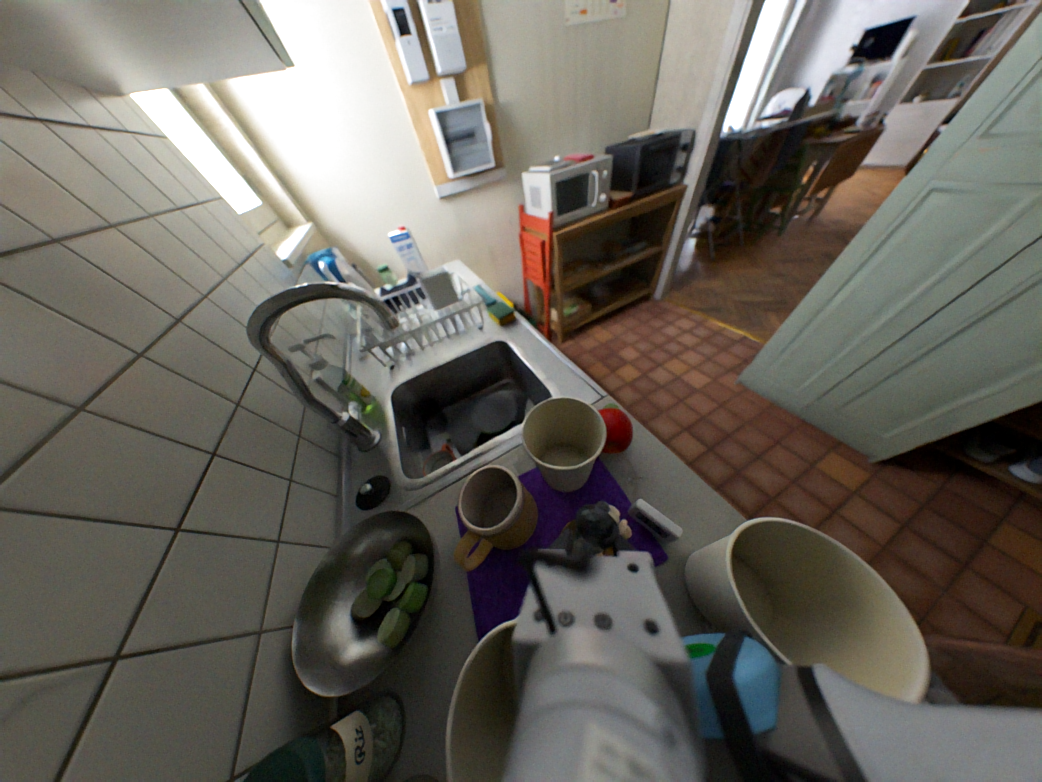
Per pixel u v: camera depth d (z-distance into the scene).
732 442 1.276
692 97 1.402
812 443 1.209
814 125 2.379
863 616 0.186
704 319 1.963
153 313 0.303
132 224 0.335
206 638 0.212
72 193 0.286
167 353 0.295
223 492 0.278
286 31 0.860
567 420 0.372
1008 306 0.682
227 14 0.297
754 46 3.503
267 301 0.297
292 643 0.255
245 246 0.559
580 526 0.179
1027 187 0.595
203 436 0.287
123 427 0.229
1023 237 0.623
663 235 1.931
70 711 0.147
